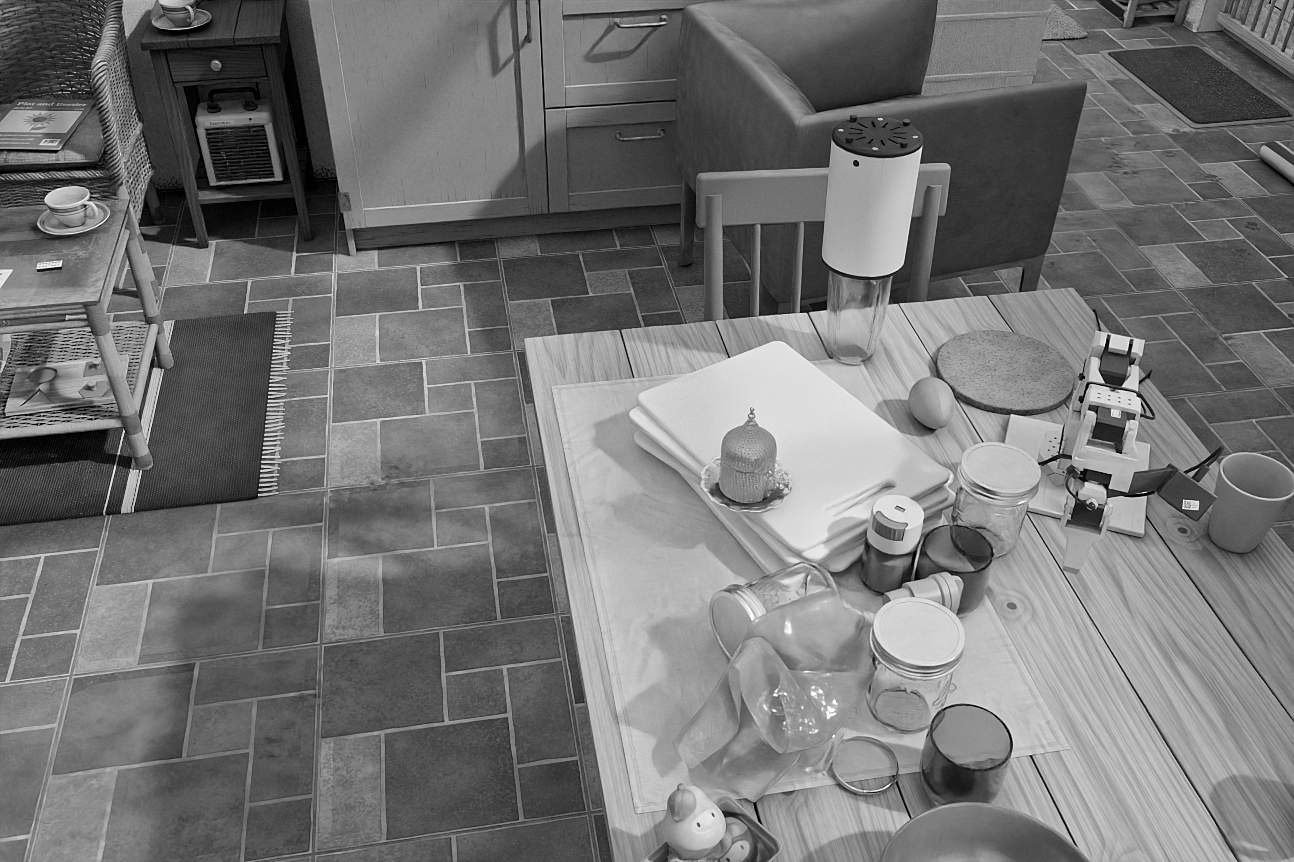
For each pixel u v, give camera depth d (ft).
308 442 9.135
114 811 6.676
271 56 10.303
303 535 8.364
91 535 8.341
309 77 11.686
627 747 4.033
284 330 10.272
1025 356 5.721
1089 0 16.582
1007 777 3.961
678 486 5.040
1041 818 3.845
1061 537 4.834
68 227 8.599
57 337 10.120
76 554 8.198
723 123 9.160
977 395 5.483
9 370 9.754
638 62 10.501
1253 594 4.605
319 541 8.320
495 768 6.918
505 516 8.533
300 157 11.657
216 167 11.017
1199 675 4.299
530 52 10.251
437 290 10.779
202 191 11.113
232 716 7.178
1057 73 14.647
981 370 5.631
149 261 10.442
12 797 6.737
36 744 7.010
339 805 6.721
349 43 9.962
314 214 11.810
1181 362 10.057
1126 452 4.026
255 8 10.615
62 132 9.961
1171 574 4.682
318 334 10.232
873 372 5.677
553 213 11.443
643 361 5.724
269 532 8.388
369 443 9.134
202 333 10.189
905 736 4.079
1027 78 13.082
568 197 11.160
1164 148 13.116
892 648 3.850
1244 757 4.032
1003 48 12.827
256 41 10.156
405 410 9.448
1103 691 4.239
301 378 9.753
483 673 7.449
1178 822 3.839
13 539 8.302
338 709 7.226
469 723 7.158
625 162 11.069
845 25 9.816
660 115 10.815
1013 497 4.449
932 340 5.884
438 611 7.837
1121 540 4.825
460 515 8.536
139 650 7.564
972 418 5.418
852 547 4.624
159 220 11.589
